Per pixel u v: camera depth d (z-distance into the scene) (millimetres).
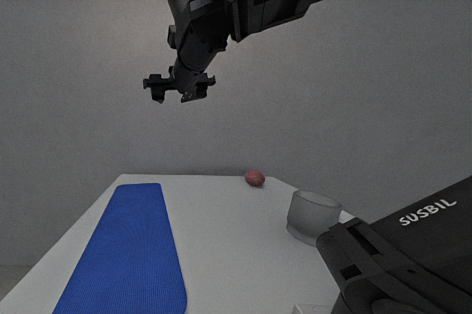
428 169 655
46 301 189
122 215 366
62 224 870
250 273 223
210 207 405
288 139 661
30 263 972
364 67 573
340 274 120
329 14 539
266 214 371
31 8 596
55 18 599
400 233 108
